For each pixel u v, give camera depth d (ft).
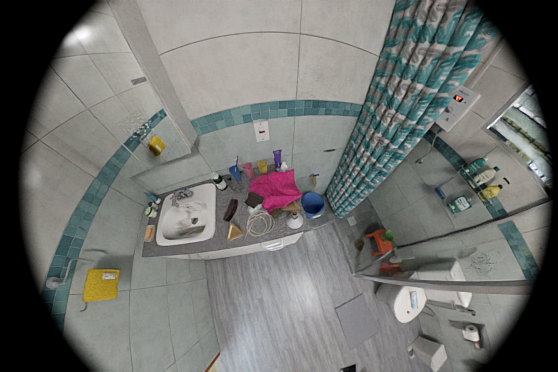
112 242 0.936
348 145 2.840
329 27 0.760
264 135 1.991
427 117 0.873
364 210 4.973
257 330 2.532
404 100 1.062
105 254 0.752
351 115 2.128
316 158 3.125
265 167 2.501
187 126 1.324
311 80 1.416
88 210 0.642
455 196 1.571
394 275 3.254
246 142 2.147
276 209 1.880
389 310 2.574
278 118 1.908
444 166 1.776
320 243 4.393
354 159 2.718
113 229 1.018
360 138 2.317
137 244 1.445
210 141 1.851
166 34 0.429
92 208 0.711
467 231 1.214
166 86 0.789
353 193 3.105
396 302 1.894
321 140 2.608
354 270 3.531
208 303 2.828
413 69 0.726
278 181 2.319
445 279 1.381
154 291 1.370
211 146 1.943
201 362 1.167
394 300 1.992
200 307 2.400
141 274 1.274
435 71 0.522
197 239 1.790
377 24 0.647
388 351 1.616
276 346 2.212
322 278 3.635
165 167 1.844
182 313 1.715
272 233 1.988
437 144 1.832
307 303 3.134
